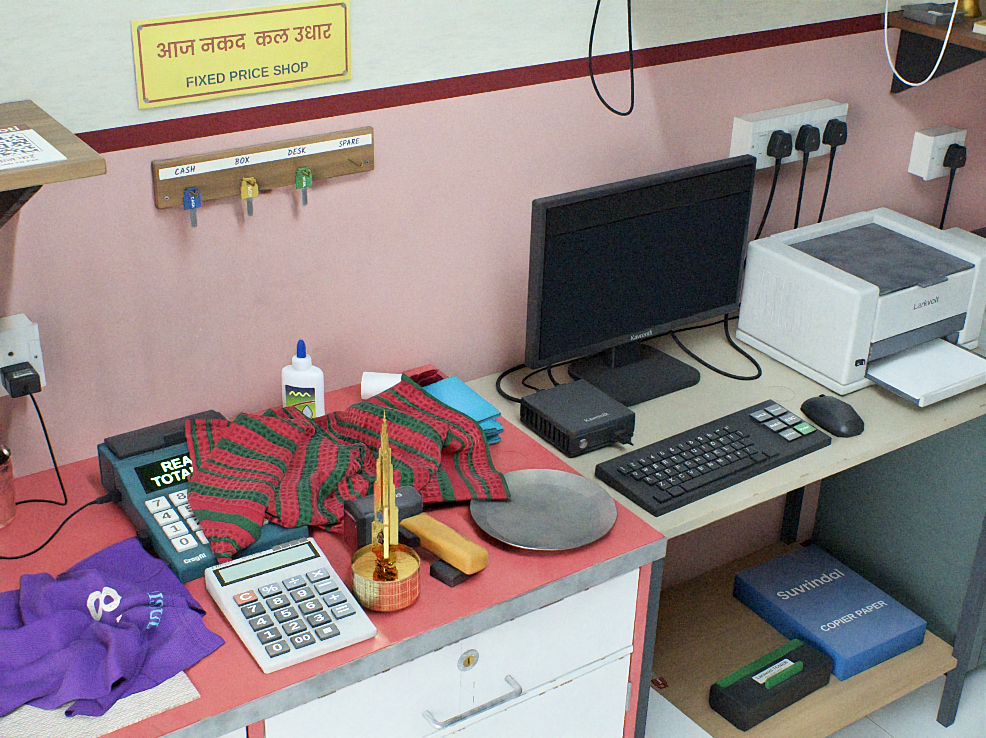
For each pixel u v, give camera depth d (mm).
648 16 2110
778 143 2292
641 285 2128
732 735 2337
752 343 2327
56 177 1413
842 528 2844
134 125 1702
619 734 1879
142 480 1709
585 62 2075
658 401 2155
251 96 1778
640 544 1714
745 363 2285
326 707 1527
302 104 1826
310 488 1710
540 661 1714
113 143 1696
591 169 2170
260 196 1846
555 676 1744
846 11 2361
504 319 2192
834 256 2263
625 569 1705
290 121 1826
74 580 1527
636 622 1797
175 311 1842
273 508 1668
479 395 1952
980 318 2325
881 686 2464
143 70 1674
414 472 1759
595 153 2161
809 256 2225
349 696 1541
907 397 2143
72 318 1759
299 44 1781
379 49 1860
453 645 1608
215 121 1763
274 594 1557
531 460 1886
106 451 1746
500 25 1958
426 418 1845
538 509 1771
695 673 2479
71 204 1697
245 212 1842
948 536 2609
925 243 2332
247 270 1881
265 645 1492
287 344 1969
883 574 2778
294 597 1553
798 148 2348
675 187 2084
